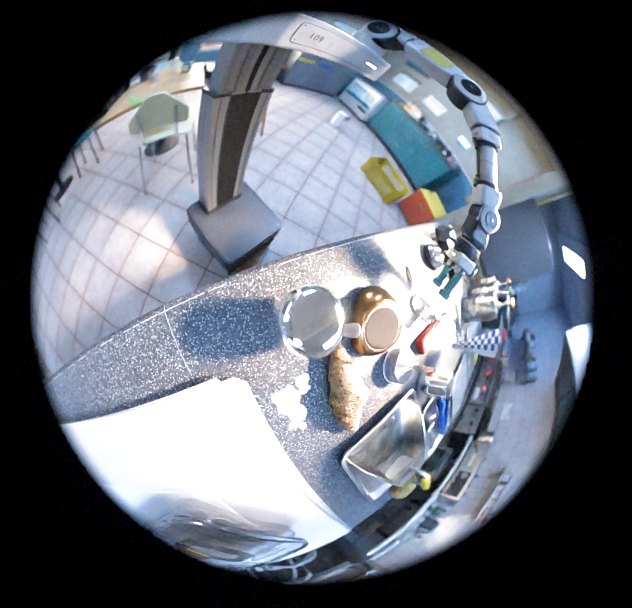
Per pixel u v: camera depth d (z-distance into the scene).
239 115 0.336
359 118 2.390
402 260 0.402
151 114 0.245
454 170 1.725
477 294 0.616
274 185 1.259
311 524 0.170
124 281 0.681
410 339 0.376
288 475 0.194
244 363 0.216
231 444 0.169
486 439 0.792
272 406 0.221
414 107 1.554
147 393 0.142
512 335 1.997
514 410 0.873
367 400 0.297
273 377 0.230
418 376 0.381
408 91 1.445
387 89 1.712
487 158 0.147
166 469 0.106
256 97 0.293
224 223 0.816
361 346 0.278
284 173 1.319
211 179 0.567
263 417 0.207
